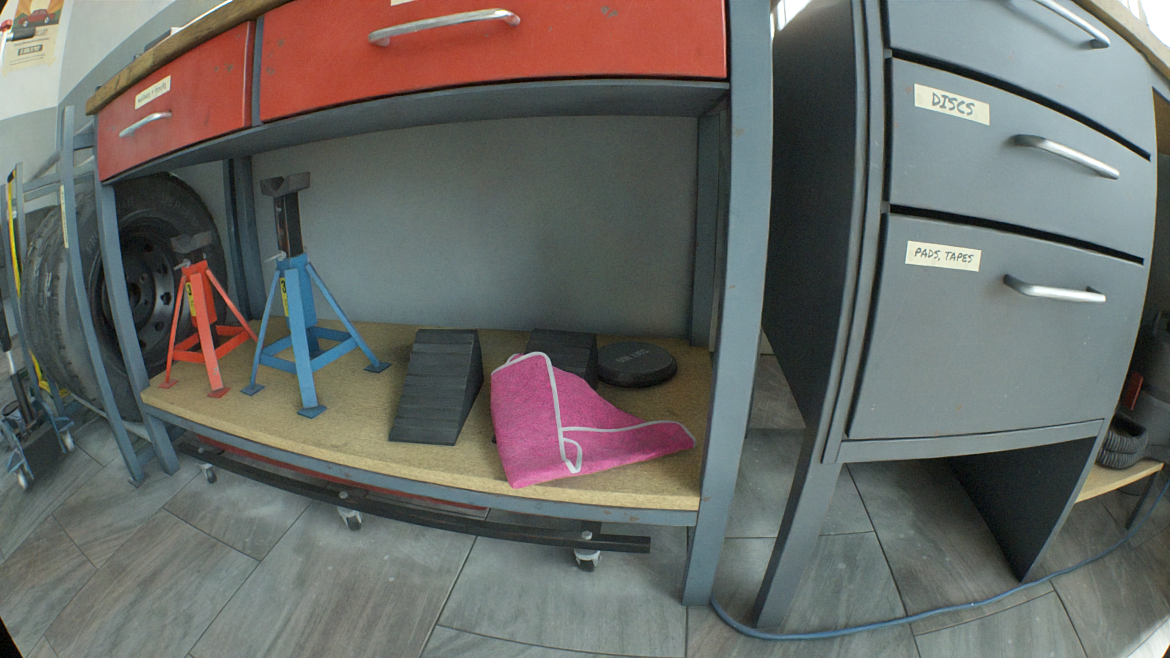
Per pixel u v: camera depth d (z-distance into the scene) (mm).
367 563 673
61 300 541
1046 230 334
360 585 625
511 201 1000
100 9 907
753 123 413
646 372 817
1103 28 224
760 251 450
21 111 813
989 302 371
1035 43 271
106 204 577
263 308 1138
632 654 543
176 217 899
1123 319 332
